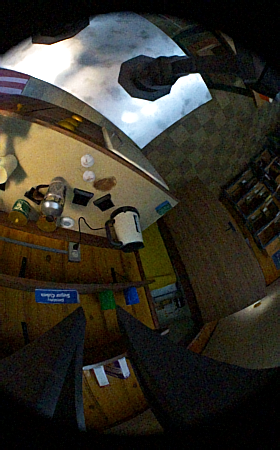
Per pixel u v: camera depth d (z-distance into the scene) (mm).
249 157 1472
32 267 458
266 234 1436
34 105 324
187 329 1574
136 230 628
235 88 290
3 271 331
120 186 566
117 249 919
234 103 669
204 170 1672
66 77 159
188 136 1172
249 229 1756
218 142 1244
